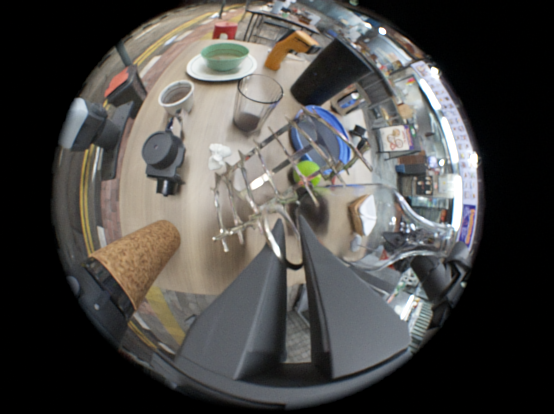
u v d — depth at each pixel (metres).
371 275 0.988
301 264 0.058
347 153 0.284
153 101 0.142
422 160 1.601
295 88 0.220
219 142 0.205
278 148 0.242
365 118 1.627
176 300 0.755
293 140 0.244
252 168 0.227
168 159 0.114
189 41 0.515
